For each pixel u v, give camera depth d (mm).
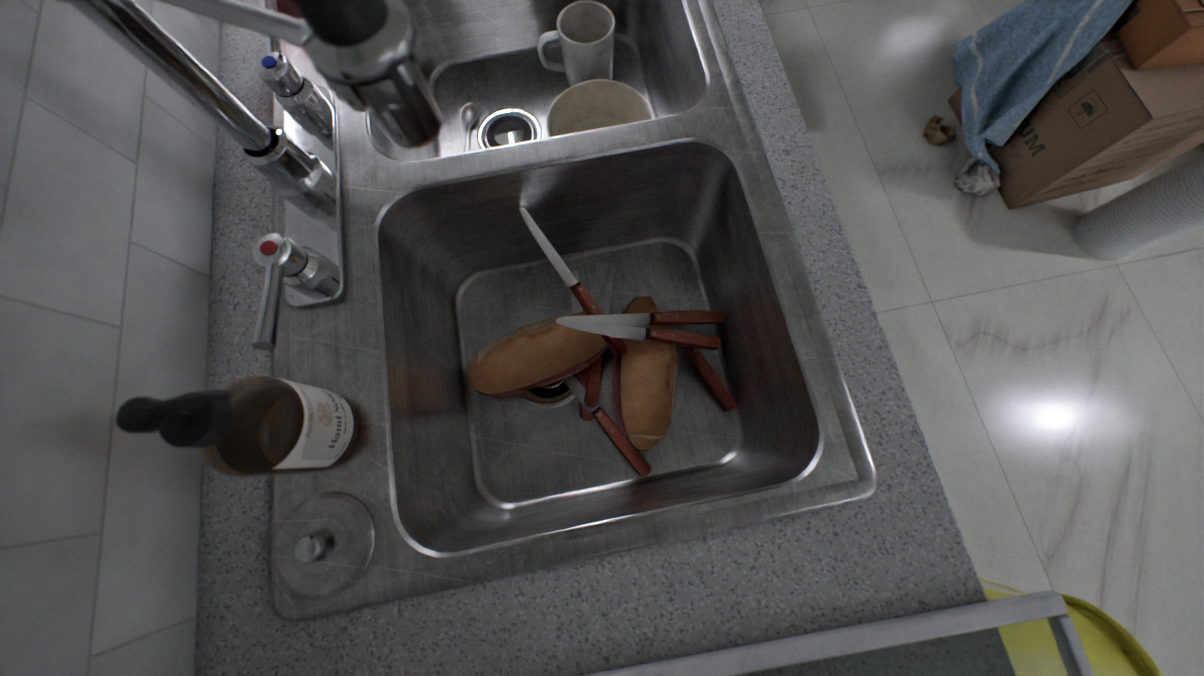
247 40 519
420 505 419
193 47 476
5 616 253
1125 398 1289
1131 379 1303
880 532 369
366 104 216
